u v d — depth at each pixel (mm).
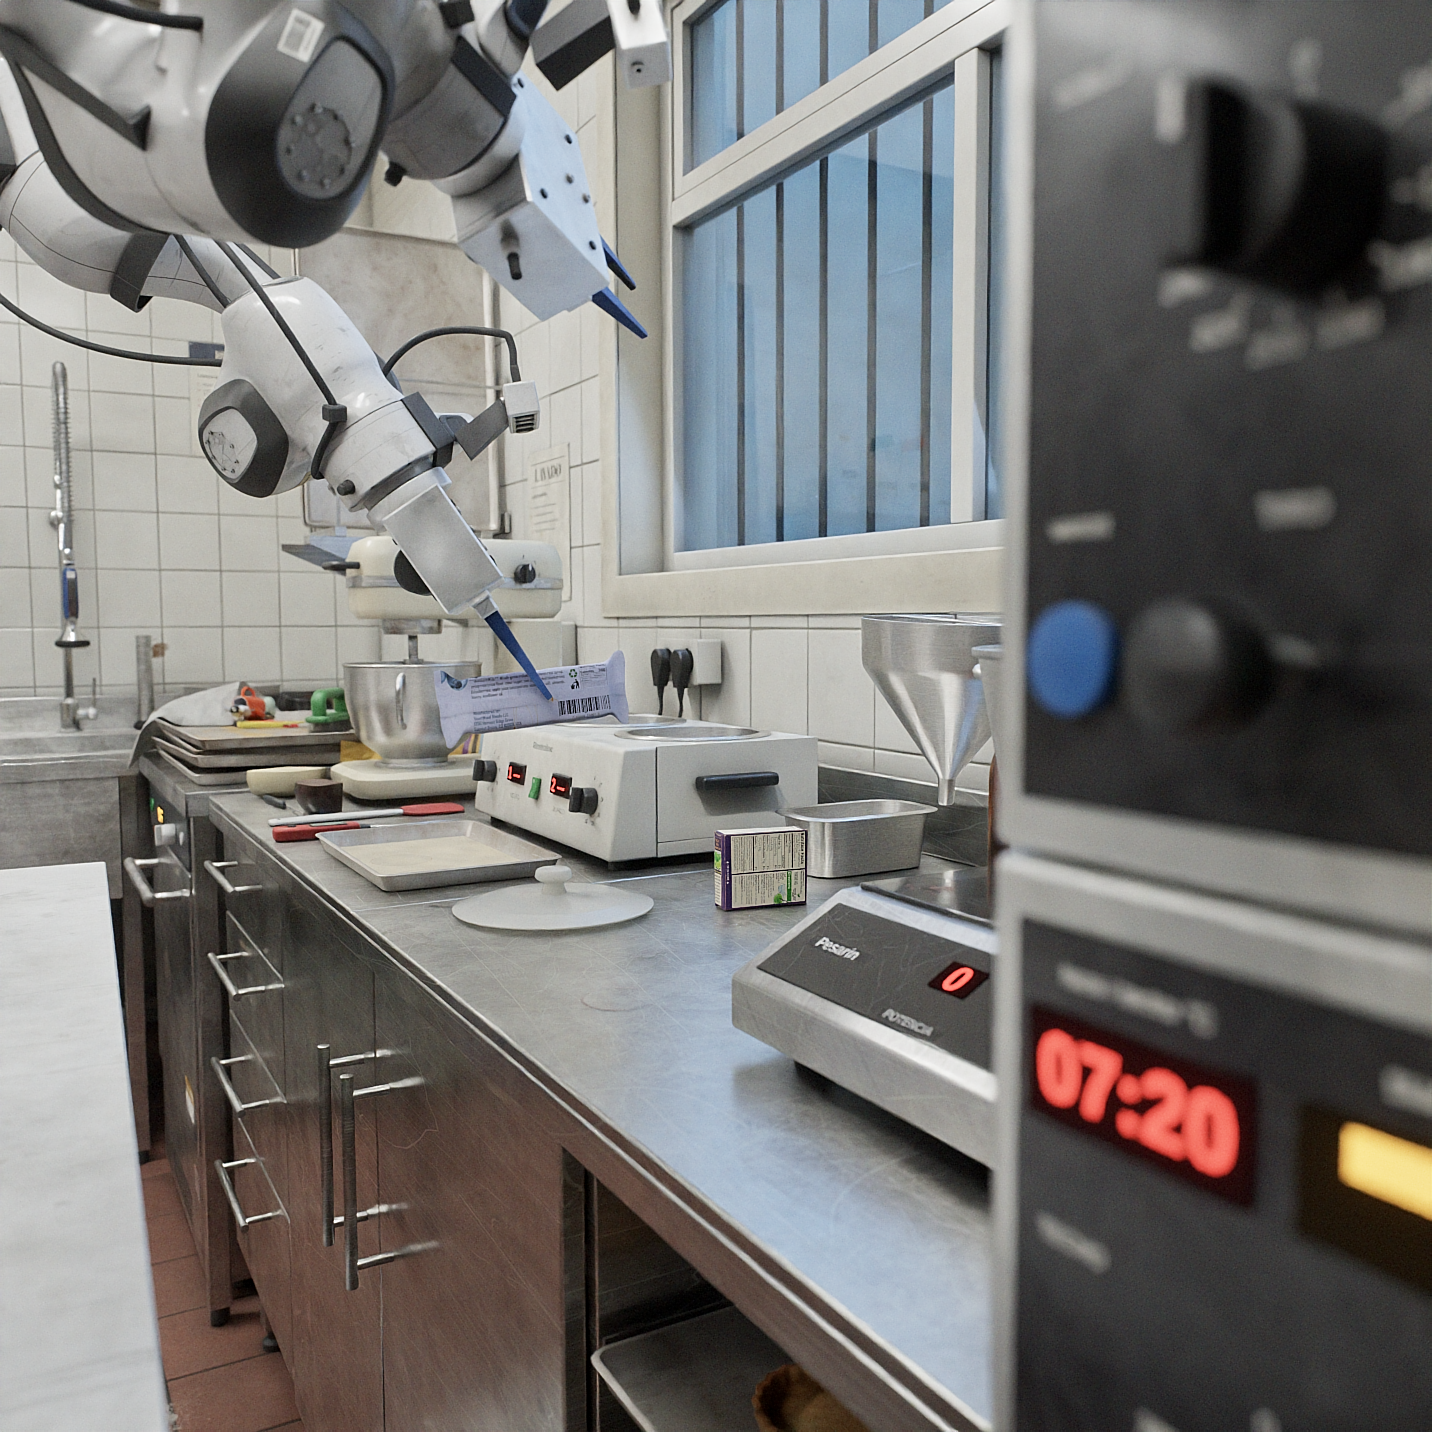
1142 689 201
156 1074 3278
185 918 2168
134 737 3136
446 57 634
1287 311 210
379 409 956
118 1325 461
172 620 3328
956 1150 645
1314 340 206
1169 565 233
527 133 722
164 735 2561
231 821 1790
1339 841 206
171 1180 2655
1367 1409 205
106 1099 680
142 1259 509
